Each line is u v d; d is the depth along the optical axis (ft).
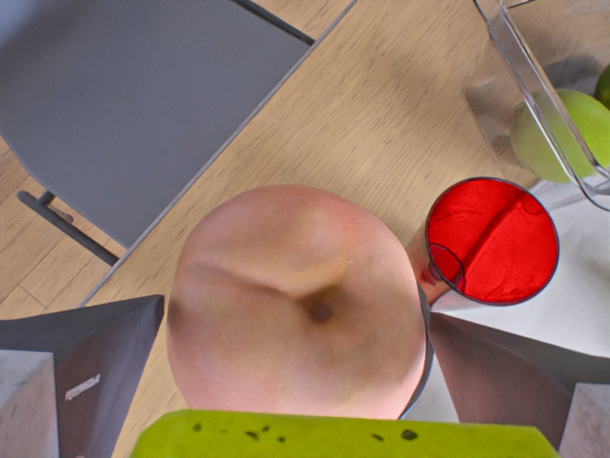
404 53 1.222
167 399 0.969
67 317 0.286
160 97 2.199
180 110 2.181
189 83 2.223
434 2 1.271
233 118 2.174
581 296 1.060
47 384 0.203
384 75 1.202
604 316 1.050
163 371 0.983
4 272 3.357
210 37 2.295
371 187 1.116
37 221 3.469
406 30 1.242
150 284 1.031
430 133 1.162
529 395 0.255
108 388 0.281
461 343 0.349
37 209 2.086
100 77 2.223
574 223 1.108
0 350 0.204
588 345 1.031
